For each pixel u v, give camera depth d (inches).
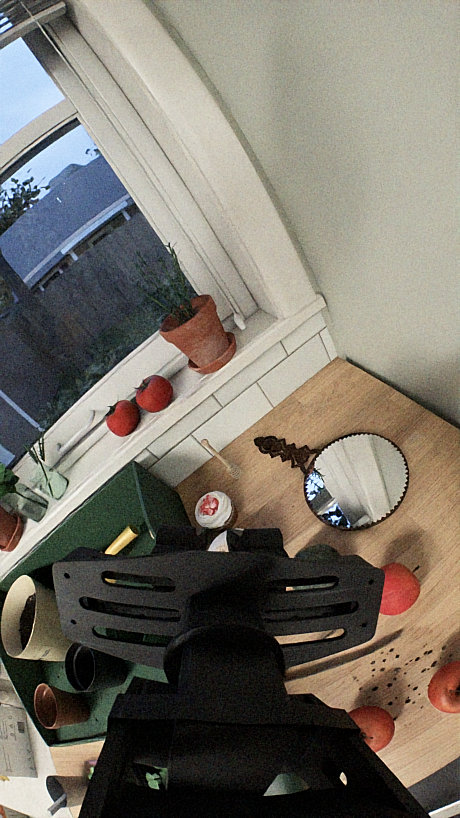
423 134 6.25
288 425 21.78
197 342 17.94
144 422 19.85
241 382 21.16
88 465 19.96
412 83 4.83
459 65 3.21
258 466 20.54
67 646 14.72
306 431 20.62
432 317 12.81
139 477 17.77
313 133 9.82
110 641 3.71
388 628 10.36
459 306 10.75
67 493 18.95
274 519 17.21
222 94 11.08
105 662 12.02
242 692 2.03
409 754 5.45
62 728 10.04
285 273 18.33
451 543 11.53
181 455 21.72
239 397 21.68
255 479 19.90
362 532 14.24
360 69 5.52
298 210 15.63
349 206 12.11
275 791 5.12
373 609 4.48
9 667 11.86
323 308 21.75
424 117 5.66
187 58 9.07
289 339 21.28
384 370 20.77
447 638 8.71
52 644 13.65
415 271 11.73
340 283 17.96
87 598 3.89
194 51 8.72
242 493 19.60
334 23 4.17
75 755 8.27
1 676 14.74
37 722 9.42
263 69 7.96
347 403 20.51
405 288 13.14
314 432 20.23
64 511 18.58
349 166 10.04
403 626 10.10
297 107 9.02
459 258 9.07
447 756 4.55
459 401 14.90
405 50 3.85
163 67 8.64
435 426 16.01
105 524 19.90
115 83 9.97
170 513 17.98
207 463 23.04
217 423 21.87
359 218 12.22
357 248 14.06
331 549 13.03
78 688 10.34
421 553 12.00
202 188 14.49
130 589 3.94
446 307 11.51
